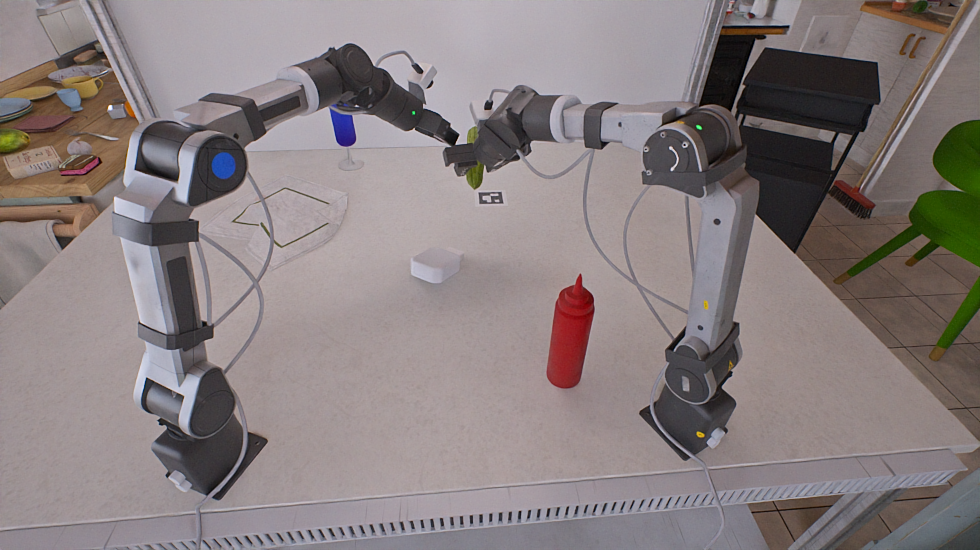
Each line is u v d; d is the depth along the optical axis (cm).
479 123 75.0
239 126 49.0
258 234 100.6
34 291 88.2
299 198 115.7
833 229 263.4
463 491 60.1
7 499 58.3
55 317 83.0
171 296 47.4
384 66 125.0
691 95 134.0
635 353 78.2
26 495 58.8
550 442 65.3
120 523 56.6
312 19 116.5
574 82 132.4
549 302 87.7
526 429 66.9
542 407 69.7
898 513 142.1
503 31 122.3
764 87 176.9
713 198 46.9
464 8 118.1
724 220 47.1
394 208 112.9
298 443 64.7
